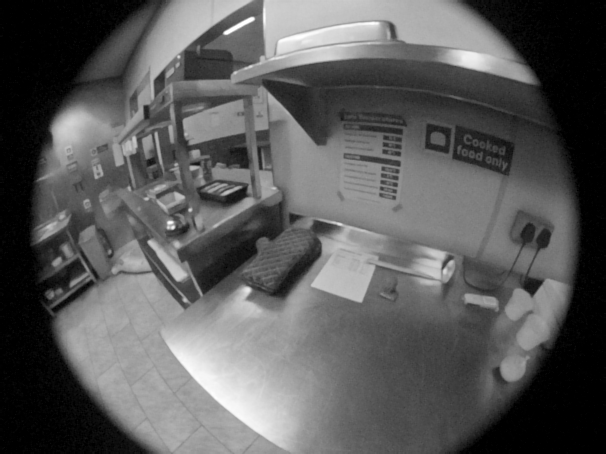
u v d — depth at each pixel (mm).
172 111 360
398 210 610
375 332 404
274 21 465
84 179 1515
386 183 592
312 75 382
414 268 579
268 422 233
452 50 146
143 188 1062
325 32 276
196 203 501
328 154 654
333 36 274
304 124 543
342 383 305
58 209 1216
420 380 276
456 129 395
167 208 607
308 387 302
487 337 306
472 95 284
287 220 898
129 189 1090
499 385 191
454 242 537
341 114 560
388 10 297
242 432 653
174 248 463
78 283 1247
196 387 869
